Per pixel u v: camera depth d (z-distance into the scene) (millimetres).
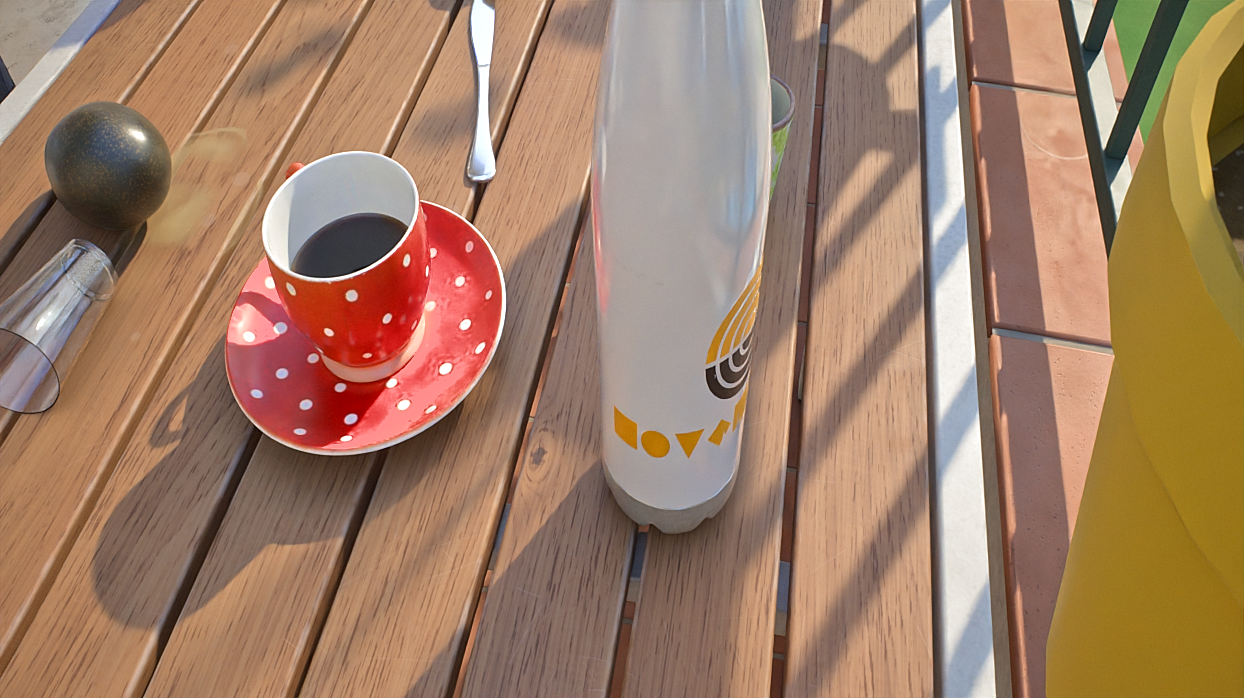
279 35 676
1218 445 131
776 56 645
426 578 424
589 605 415
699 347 343
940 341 498
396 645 406
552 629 409
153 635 412
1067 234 691
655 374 354
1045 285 662
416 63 651
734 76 283
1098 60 688
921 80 641
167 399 487
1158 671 168
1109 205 603
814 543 430
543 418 474
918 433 463
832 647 401
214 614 417
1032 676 501
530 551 431
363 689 396
